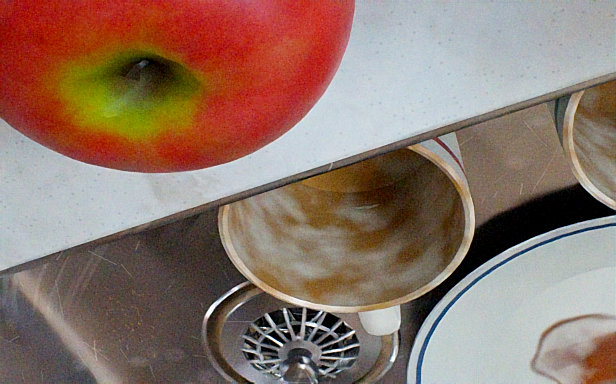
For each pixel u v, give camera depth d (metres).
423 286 0.363
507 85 0.231
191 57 0.161
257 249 0.376
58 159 0.245
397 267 0.383
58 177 0.248
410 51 0.227
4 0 0.156
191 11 0.154
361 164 0.433
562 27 0.222
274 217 0.403
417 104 0.234
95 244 0.275
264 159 0.244
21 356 0.466
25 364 0.466
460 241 0.354
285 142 0.241
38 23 0.155
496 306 0.470
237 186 0.248
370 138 0.240
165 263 0.473
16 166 0.247
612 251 0.450
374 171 0.434
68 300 0.486
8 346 0.459
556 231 0.437
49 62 0.160
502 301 0.468
